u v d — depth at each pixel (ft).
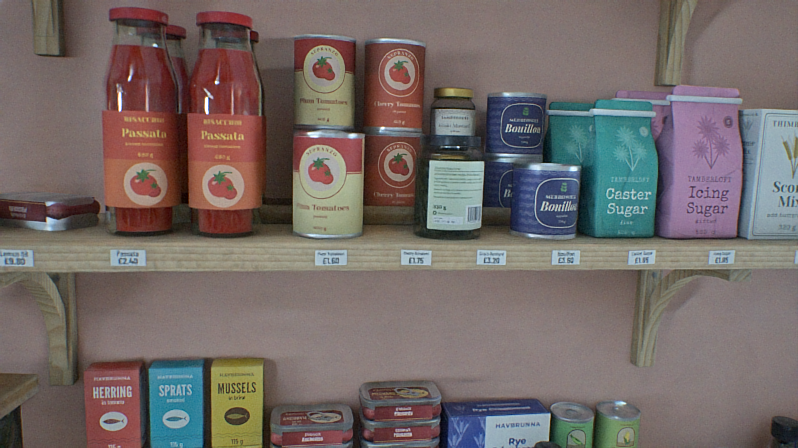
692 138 2.250
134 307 2.597
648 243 2.167
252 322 2.686
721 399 3.128
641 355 2.937
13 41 2.383
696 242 2.224
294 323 2.717
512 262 2.072
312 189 2.024
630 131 2.268
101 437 2.515
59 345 2.486
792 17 2.896
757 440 3.198
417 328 2.812
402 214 2.426
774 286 3.085
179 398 2.543
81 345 2.584
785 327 3.129
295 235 2.091
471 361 2.878
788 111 2.280
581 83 2.775
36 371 2.569
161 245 1.881
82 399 2.615
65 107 2.446
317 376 2.768
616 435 2.806
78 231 2.044
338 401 2.800
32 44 2.395
